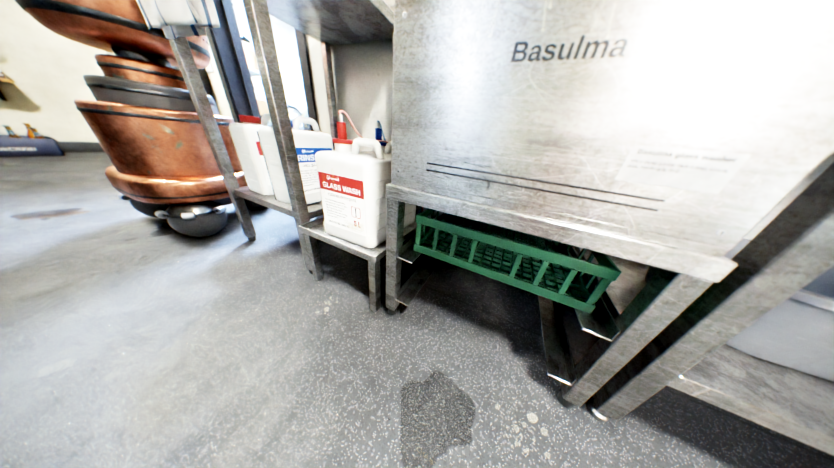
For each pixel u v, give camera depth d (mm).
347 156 433
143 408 333
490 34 233
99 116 606
